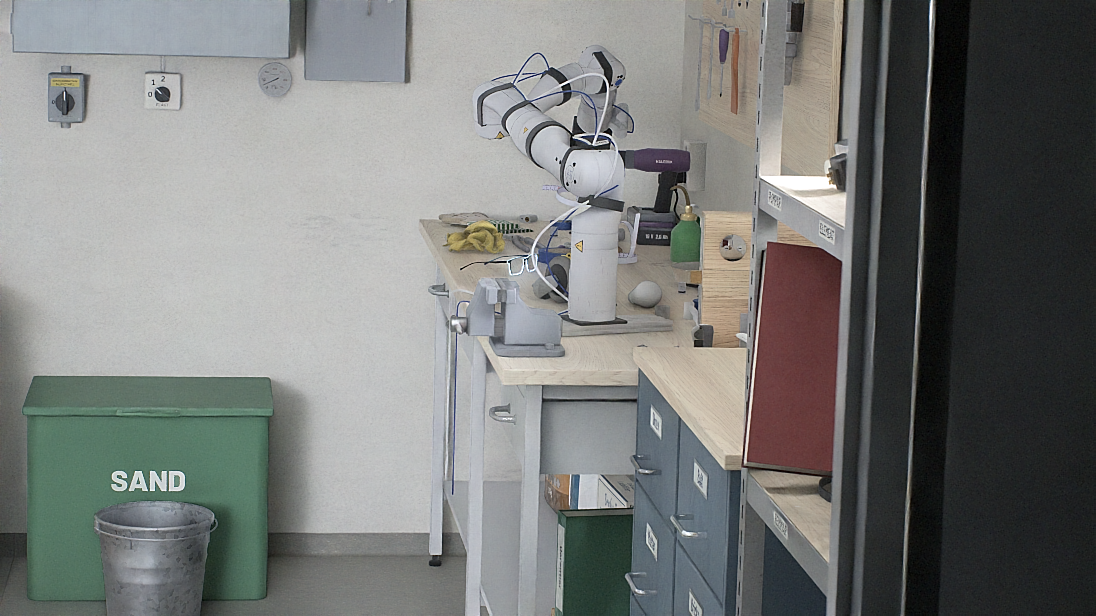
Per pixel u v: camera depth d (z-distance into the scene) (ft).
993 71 6.517
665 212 22.034
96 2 21.727
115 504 22.046
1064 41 6.526
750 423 12.631
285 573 23.195
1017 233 6.587
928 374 6.831
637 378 16.537
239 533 22.204
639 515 16.172
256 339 23.460
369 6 22.710
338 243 23.413
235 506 22.165
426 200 23.444
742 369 15.626
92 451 21.957
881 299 6.573
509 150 23.461
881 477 6.643
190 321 23.369
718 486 13.675
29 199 23.046
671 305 19.020
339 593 22.612
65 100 22.654
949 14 6.673
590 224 17.612
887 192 6.533
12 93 22.892
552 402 16.684
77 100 22.763
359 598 22.477
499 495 23.079
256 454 22.118
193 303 23.347
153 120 23.064
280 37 21.940
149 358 23.377
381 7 22.840
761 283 12.932
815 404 12.666
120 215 23.157
